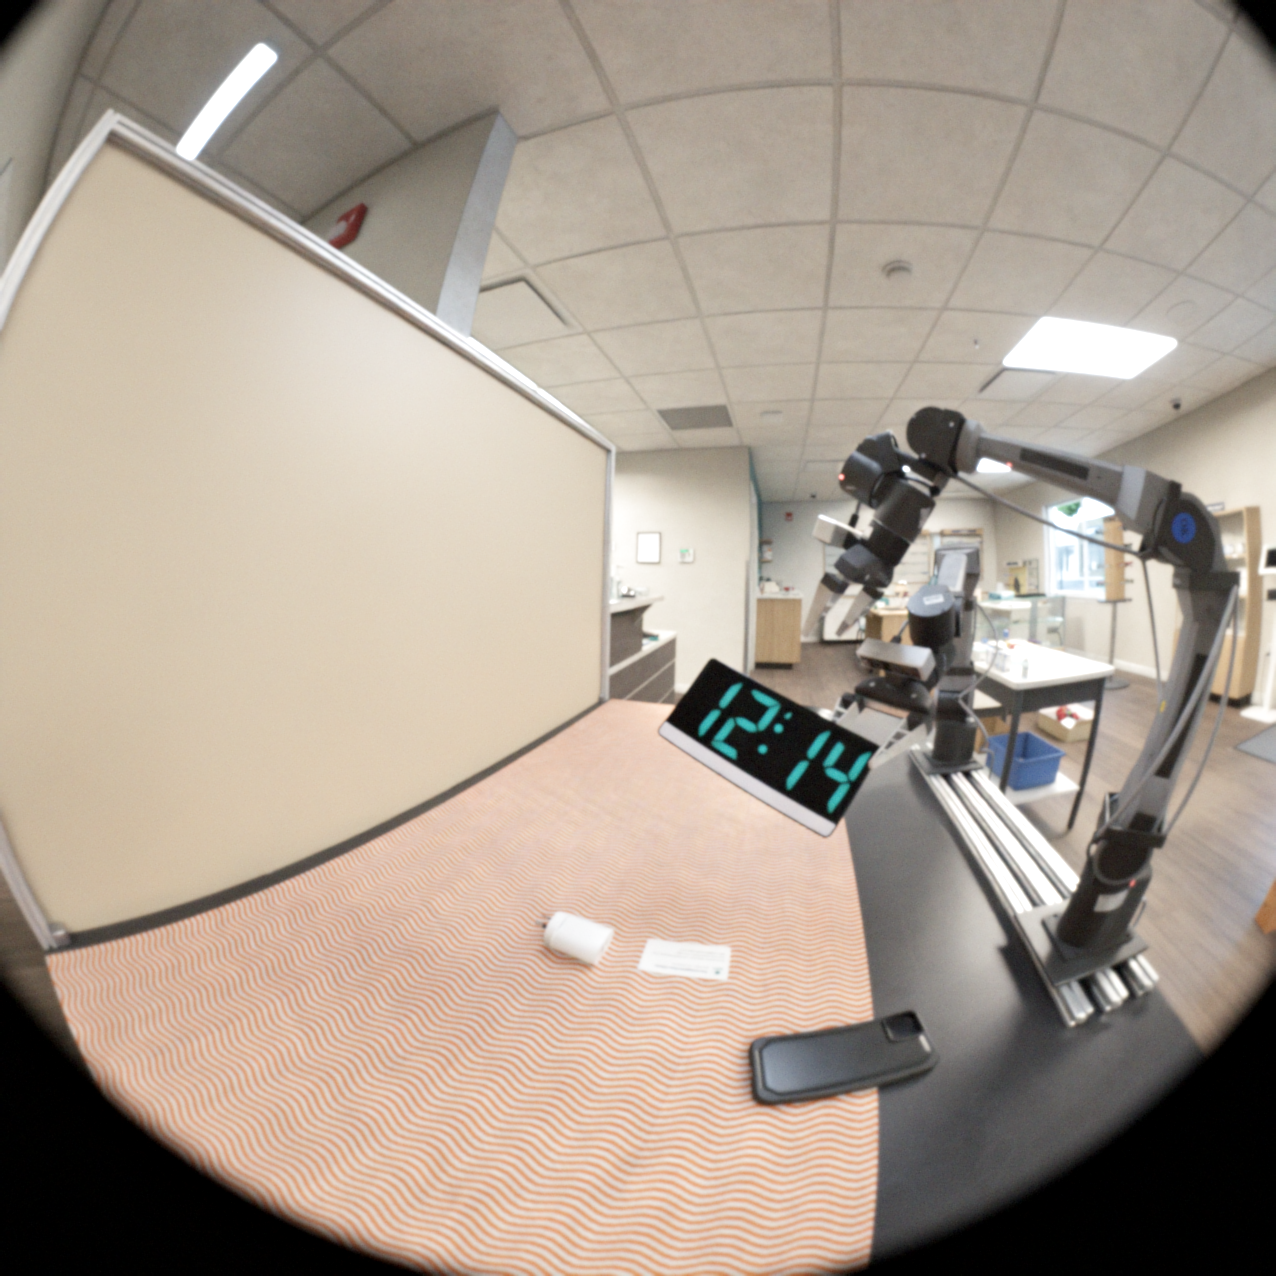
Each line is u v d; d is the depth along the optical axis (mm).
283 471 427
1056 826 1050
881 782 672
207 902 202
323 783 427
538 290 1888
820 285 1705
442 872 419
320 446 480
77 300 150
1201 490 1704
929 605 434
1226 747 707
